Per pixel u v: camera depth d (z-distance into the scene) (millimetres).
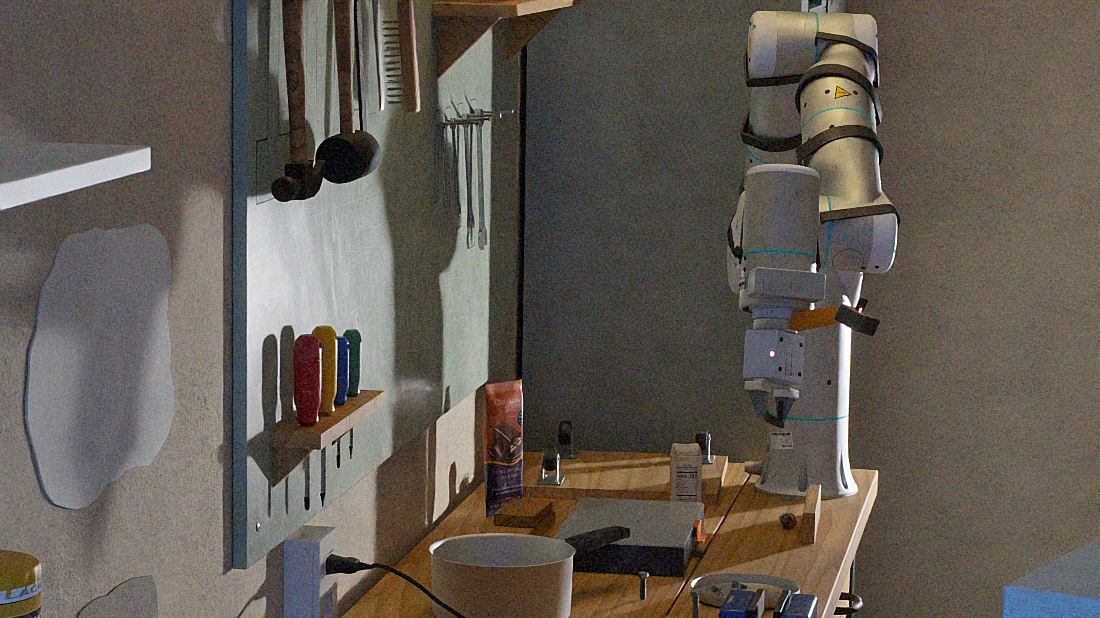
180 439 2936
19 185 1807
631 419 4673
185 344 2939
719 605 3641
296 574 3344
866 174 3834
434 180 3969
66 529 2611
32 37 2475
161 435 2864
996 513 5710
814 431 4324
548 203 4649
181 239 2911
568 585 3543
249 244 3089
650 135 4602
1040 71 5575
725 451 4651
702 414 4649
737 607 3082
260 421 3160
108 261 2685
